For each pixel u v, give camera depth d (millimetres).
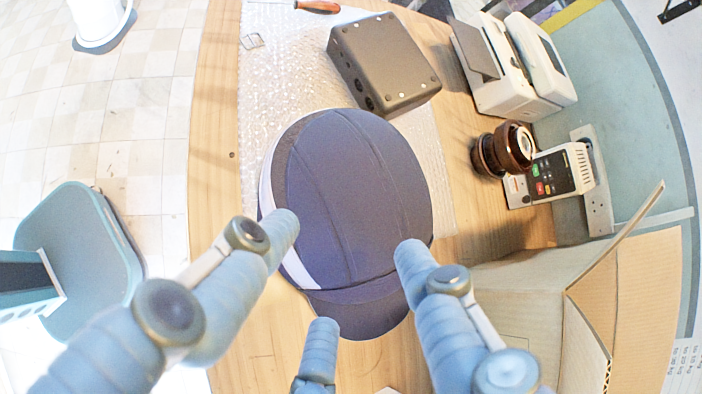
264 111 320
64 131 778
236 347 255
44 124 728
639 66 293
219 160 289
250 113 313
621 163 379
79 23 693
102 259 601
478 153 409
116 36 904
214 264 63
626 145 363
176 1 1080
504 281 266
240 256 71
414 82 326
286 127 258
